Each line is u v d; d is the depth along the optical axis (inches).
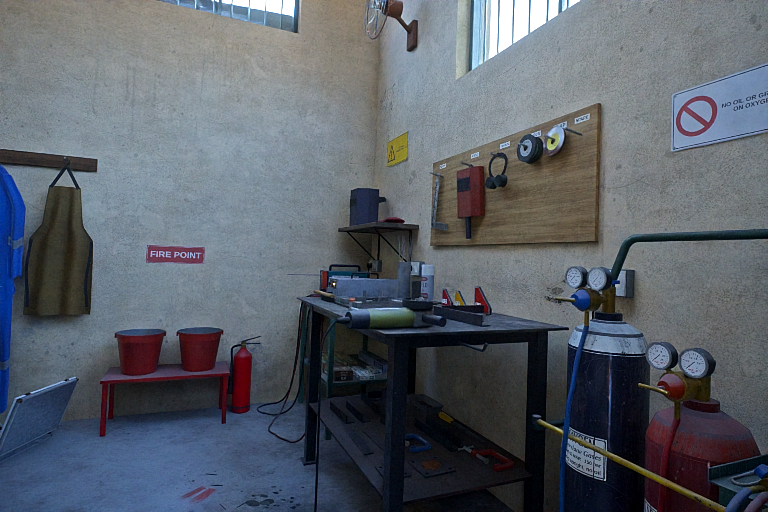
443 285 101.76
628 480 43.54
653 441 38.77
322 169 136.77
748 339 46.19
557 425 50.22
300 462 92.40
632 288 58.02
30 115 108.05
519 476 63.57
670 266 54.02
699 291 50.83
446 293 87.17
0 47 105.90
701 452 35.62
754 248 46.07
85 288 108.99
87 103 112.72
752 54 47.04
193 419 114.05
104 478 83.03
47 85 109.46
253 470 88.23
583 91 67.40
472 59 101.35
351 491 81.64
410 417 85.88
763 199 45.54
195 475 85.40
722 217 48.98
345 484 84.09
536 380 64.33
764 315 45.01
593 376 44.90
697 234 45.94
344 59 140.01
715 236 44.35
